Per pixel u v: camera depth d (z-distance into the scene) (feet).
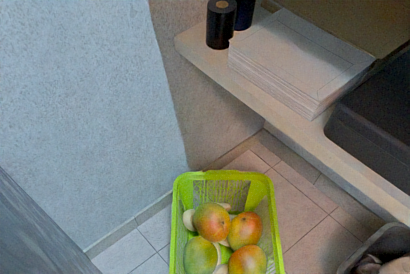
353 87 1.619
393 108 1.299
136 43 1.728
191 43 1.828
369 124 1.270
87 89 1.733
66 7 1.371
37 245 0.795
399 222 2.717
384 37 1.658
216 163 3.503
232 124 3.137
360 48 1.637
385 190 1.351
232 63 1.690
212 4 1.646
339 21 1.733
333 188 3.346
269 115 1.622
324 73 1.485
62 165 2.025
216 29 1.689
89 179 2.306
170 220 3.415
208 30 1.726
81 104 1.779
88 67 1.642
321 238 3.285
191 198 3.174
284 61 1.531
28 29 1.335
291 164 3.652
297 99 1.499
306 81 1.464
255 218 2.726
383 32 1.679
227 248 3.239
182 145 2.811
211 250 2.776
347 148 1.419
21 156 1.768
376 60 1.610
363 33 1.681
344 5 1.798
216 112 2.778
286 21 1.668
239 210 3.454
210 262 2.750
